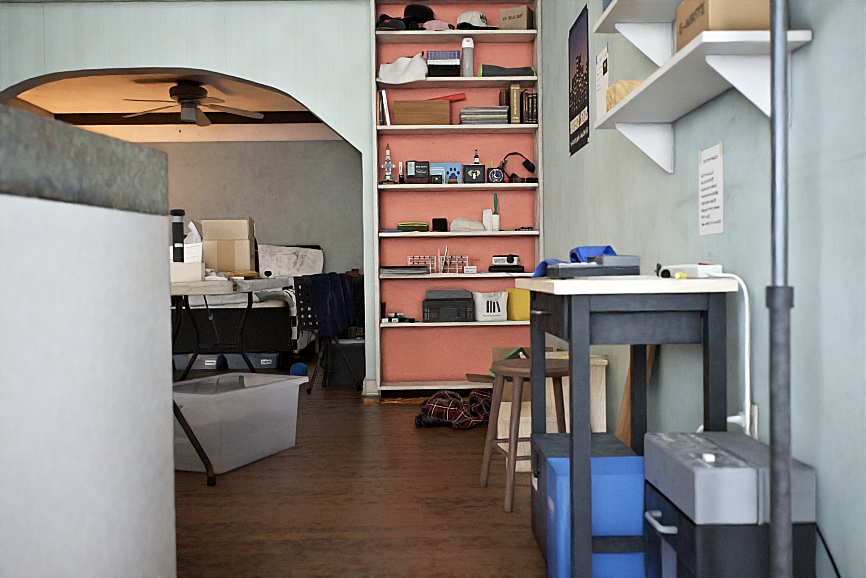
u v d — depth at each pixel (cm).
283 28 496.3
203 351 635.6
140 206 144.6
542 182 479.2
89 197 129.3
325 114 497.9
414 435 377.0
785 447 124.7
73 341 124.7
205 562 214.3
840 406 144.5
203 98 665.5
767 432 174.9
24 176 113.9
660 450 162.3
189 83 695.7
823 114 149.1
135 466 142.1
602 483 181.6
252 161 852.2
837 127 144.2
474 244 500.4
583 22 359.0
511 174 499.9
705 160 209.8
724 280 173.9
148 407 146.7
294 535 235.4
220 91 738.8
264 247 830.9
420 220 499.5
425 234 479.2
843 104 142.1
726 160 195.9
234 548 225.0
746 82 162.3
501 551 219.7
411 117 479.1
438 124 479.4
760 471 142.0
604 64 320.4
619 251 300.8
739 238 188.7
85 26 494.1
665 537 160.1
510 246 500.9
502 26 483.1
